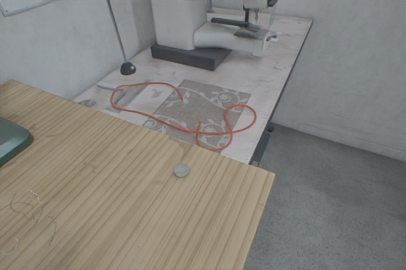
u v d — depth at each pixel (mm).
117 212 309
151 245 278
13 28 546
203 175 346
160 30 839
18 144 386
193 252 270
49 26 617
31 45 592
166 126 629
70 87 731
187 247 274
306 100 1480
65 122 444
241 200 315
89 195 329
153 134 411
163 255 269
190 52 826
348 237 1130
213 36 800
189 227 292
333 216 1208
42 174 358
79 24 692
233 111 662
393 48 1087
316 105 1471
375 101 1285
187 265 261
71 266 264
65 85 713
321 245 1109
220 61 841
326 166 1434
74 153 387
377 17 1038
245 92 727
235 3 1284
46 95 512
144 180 344
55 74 674
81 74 752
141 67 865
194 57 816
